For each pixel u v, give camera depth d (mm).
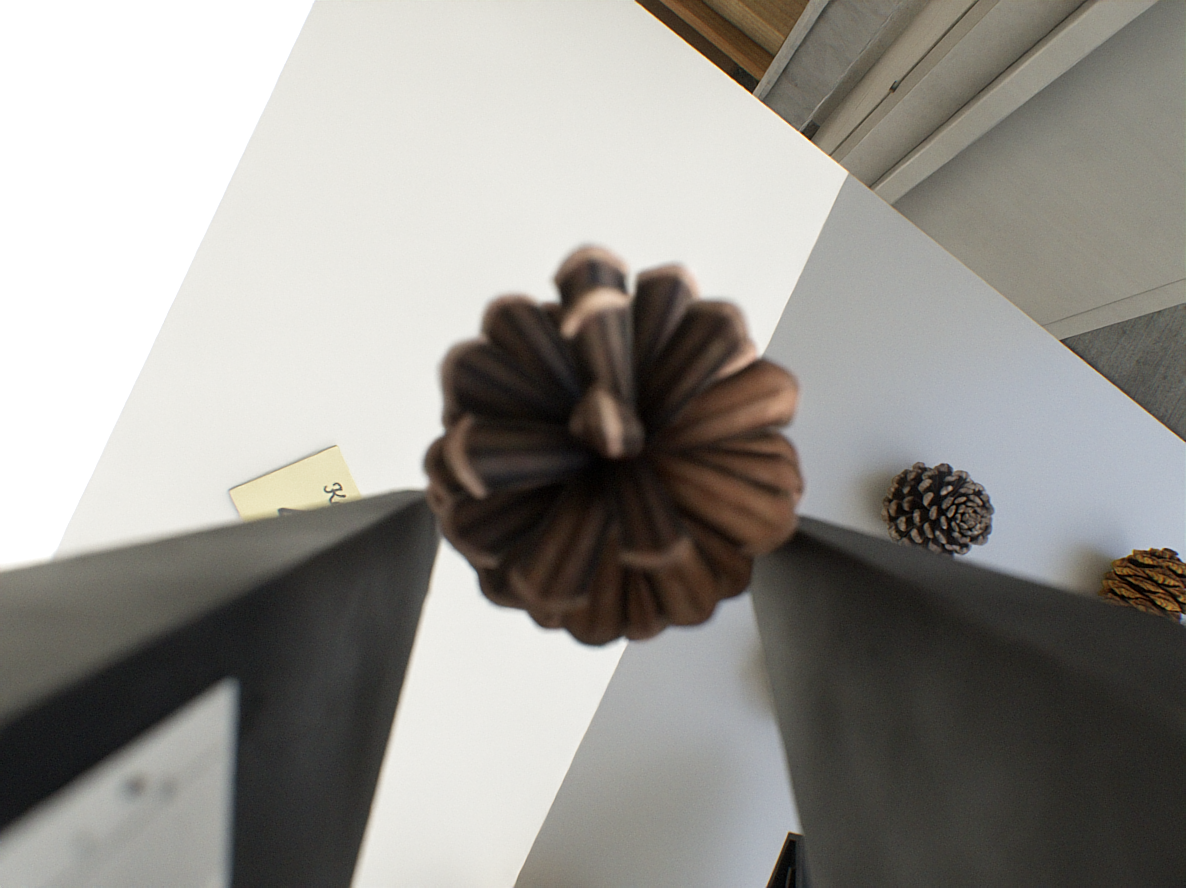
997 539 381
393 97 339
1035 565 384
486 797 322
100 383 306
